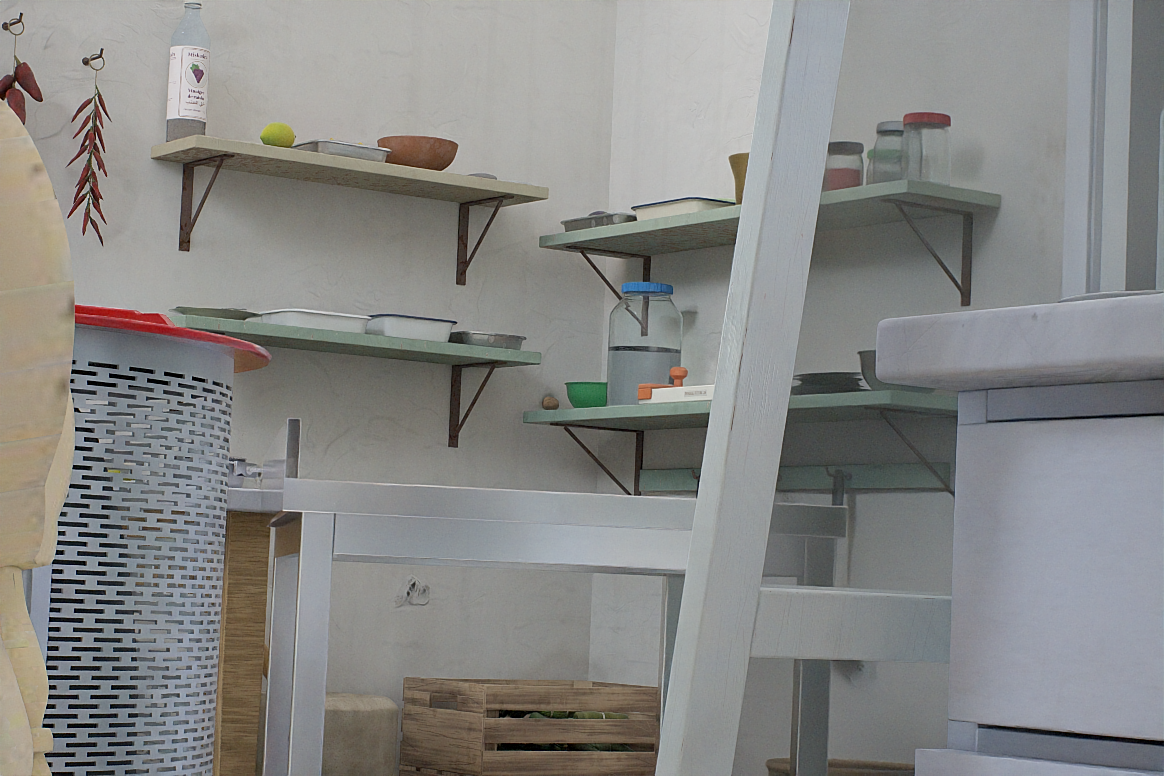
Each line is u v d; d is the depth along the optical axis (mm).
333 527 3160
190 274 4931
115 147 4853
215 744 4134
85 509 1239
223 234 4974
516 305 5352
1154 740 1151
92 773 1295
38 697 863
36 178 508
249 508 4120
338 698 4654
